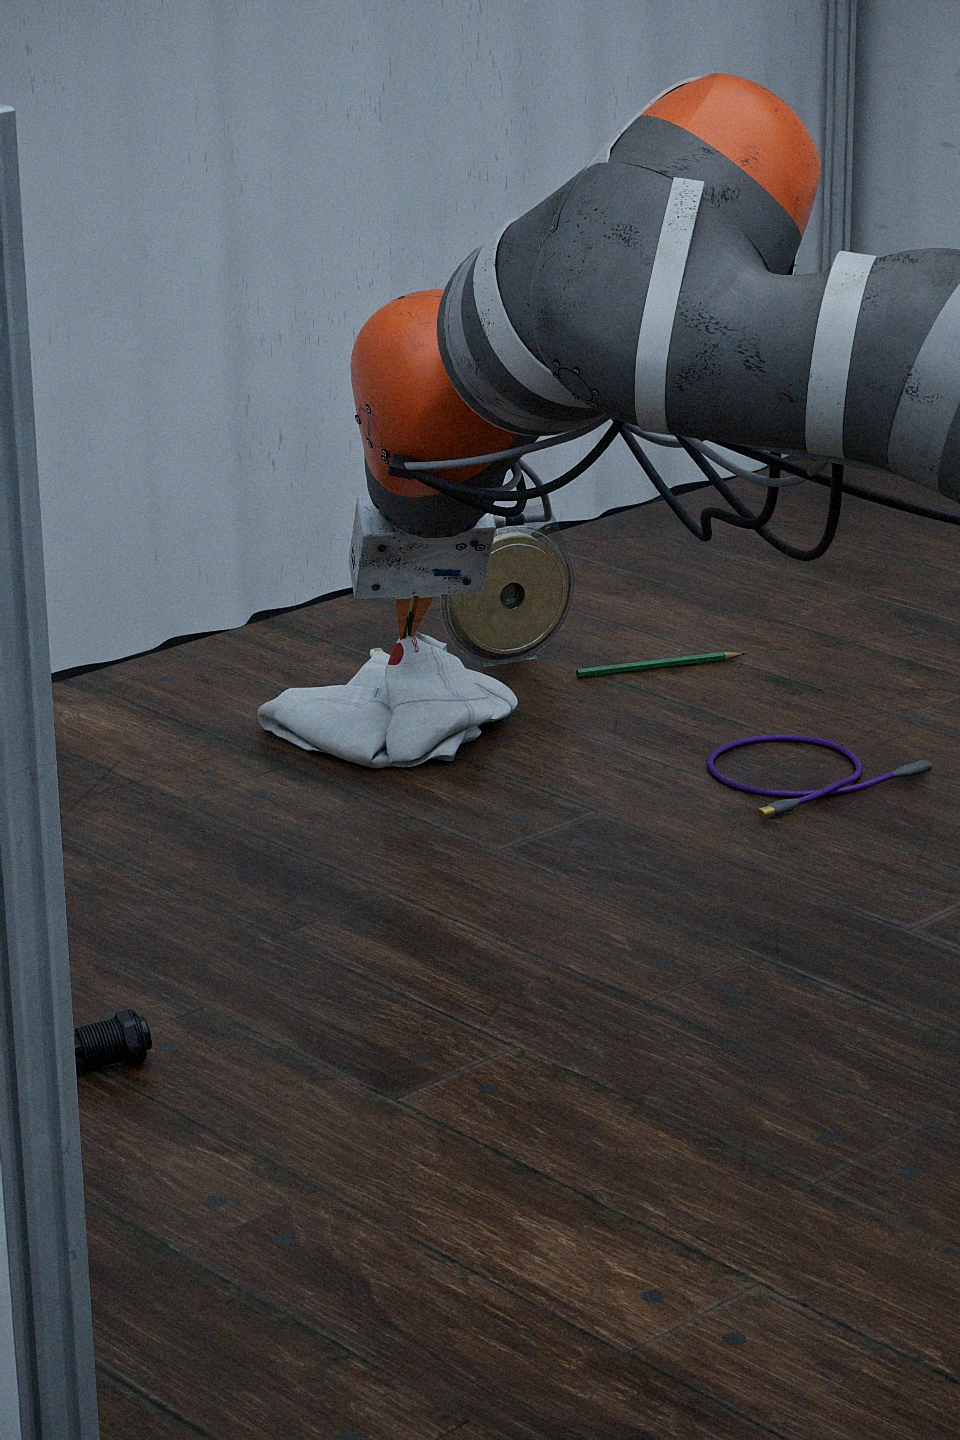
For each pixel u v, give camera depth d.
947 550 3.017
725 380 1.867
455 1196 1.896
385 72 2.802
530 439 2.310
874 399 1.848
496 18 2.879
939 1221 1.862
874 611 2.858
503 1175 1.919
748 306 1.863
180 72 2.657
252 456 2.826
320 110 2.775
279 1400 1.698
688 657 2.733
